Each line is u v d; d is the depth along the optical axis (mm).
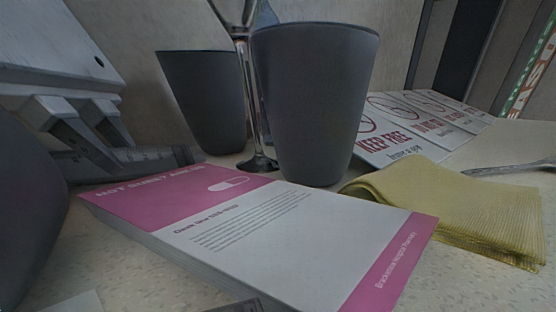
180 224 103
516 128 423
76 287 95
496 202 142
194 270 95
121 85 188
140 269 104
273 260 82
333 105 133
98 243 121
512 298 90
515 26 1091
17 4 125
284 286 72
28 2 133
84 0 191
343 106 136
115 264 107
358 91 135
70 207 155
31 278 80
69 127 141
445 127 341
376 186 132
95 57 167
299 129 143
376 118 282
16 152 80
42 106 129
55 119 135
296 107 134
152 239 101
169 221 105
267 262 81
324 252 86
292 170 169
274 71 125
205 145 253
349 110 140
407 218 107
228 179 150
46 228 87
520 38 1102
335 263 81
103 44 209
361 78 131
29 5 132
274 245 90
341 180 198
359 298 68
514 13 1072
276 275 76
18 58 115
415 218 107
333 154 158
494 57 1186
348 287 71
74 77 145
